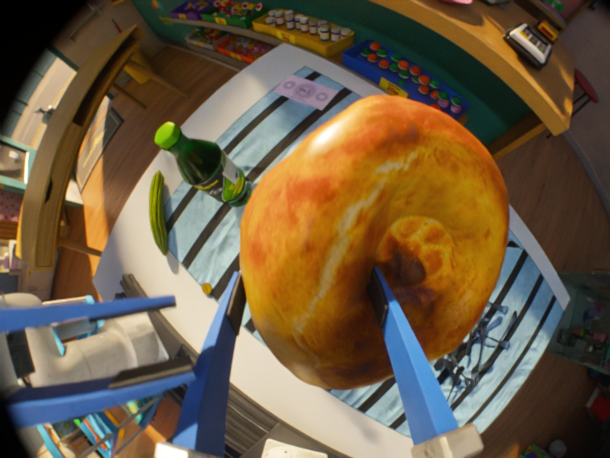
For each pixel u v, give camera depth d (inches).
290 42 17.63
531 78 7.70
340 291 4.28
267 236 3.57
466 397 15.84
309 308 4.16
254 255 3.77
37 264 10.70
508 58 7.60
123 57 14.27
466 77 14.70
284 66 14.91
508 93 12.90
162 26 24.47
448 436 2.04
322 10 14.71
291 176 3.40
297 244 3.52
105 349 7.88
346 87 15.24
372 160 3.40
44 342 3.40
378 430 15.36
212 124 14.53
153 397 34.11
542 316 16.45
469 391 15.49
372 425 15.33
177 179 14.34
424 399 2.66
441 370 15.65
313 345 4.60
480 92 15.17
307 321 4.29
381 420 15.34
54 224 13.78
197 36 24.73
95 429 16.97
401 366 3.58
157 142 5.65
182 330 14.37
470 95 16.38
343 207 3.50
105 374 7.25
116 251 13.82
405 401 3.31
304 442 13.54
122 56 14.21
